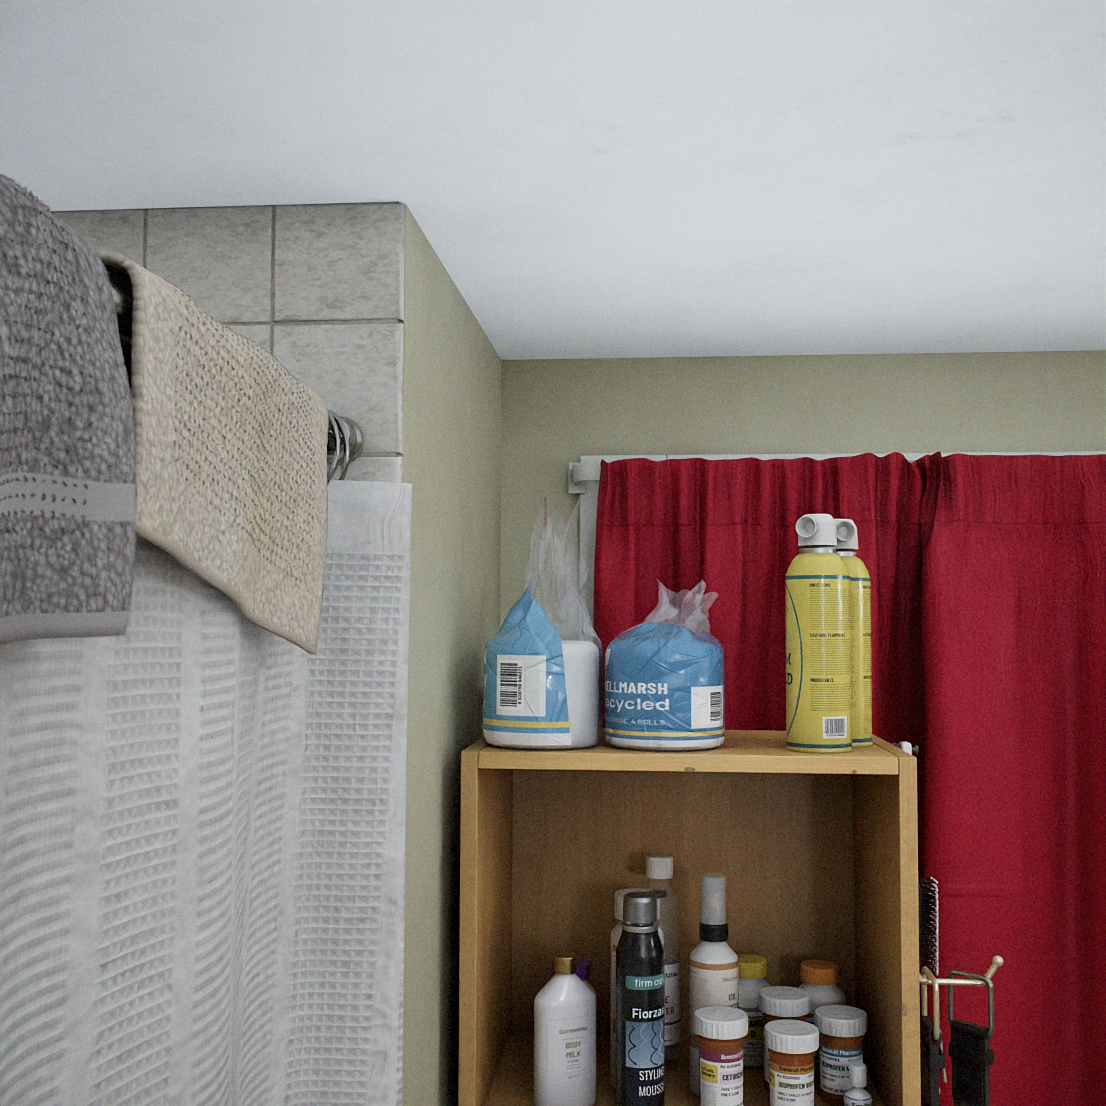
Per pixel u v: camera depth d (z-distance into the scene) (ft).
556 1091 3.852
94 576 1.667
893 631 4.909
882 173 3.089
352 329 3.297
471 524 4.464
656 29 2.343
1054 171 3.071
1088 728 4.788
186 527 2.013
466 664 4.347
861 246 3.688
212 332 2.124
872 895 4.158
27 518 1.553
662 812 4.627
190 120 2.778
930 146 2.913
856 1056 3.937
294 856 2.958
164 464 1.924
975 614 4.744
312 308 3.309
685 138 2.870
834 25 2.325
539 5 2.254
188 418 2.028
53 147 2.939
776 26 2.330
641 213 3.398
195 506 2.052
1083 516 4.802
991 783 4.685
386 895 2.988
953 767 4.648
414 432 3.440
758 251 3.742
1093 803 4.761
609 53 2.443
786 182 3.155
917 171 3.074
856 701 3.999
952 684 4.672
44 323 1.551
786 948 4.560
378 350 3.287
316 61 2.482
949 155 2.968
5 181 1.510
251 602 2.409
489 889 4.065
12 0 2.242
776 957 4.562
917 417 5.130
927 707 4.723
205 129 2.828
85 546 1.651
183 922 2.132
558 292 4.216
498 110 2.717
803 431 5.170
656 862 4.298
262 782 2.762
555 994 3.881
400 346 3.289
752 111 2.717
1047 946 4.762
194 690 2.182
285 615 2.573
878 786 4.040
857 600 4.018
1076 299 4.282
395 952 2.991
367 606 3.013
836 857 4.560
